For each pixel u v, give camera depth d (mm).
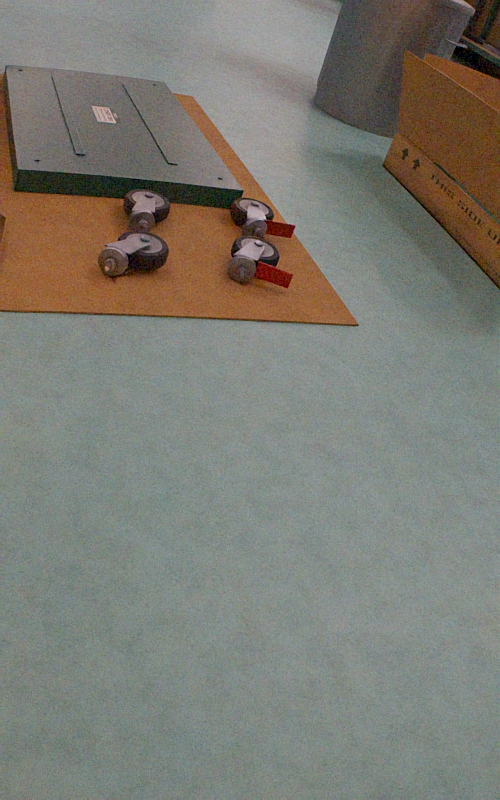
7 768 420
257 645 579
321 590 647
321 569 668
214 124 1573
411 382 976
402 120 1628
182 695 520
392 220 1440
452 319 1172
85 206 1067
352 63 1845
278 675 561
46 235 966
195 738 493
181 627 570
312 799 477
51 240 960
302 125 1785
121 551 610
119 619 556
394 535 734
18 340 782
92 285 906
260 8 3408
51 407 719
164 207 1071
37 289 861
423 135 1550
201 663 549
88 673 508
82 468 670
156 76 1765
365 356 990
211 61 2073
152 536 635
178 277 987
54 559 580
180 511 669
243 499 707
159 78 1757
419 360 1030
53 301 853
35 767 430
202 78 1874
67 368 773
